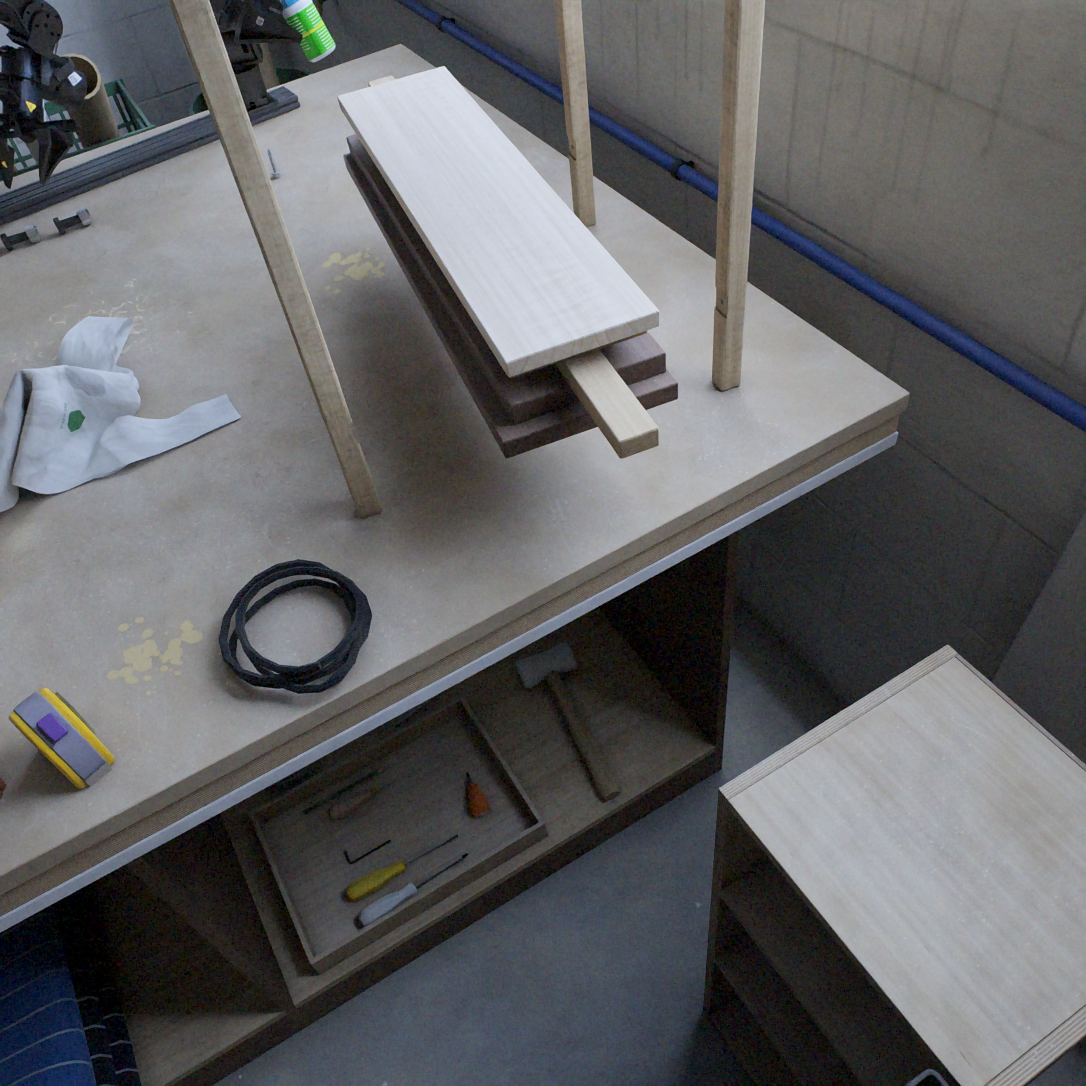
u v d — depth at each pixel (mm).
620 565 952
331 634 895
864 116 1099
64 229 1462
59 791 817
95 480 1080
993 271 1040
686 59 1333
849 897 840
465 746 1712
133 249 1417
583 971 1538
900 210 1116
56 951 1301
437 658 888
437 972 1563
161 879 1085
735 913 1069
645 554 963
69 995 1264
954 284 1096
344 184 1474
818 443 990
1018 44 896
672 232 1279
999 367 1051
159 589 958
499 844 1583
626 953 1548
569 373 818
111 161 1574
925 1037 762
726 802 919
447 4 1910
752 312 1145
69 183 1538
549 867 1623
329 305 1259
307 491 1028
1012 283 1025
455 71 2022
